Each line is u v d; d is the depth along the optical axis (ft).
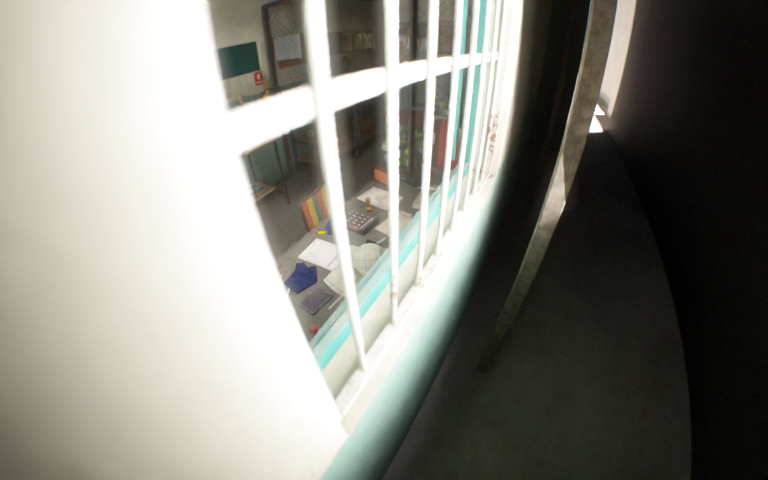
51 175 0.169
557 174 2.524
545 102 12.610
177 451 0.393
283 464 0.793
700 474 2.563
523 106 5.074
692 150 6.288
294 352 0.690
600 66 1.775
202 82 0.354
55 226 0.186
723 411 2.809
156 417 0.348
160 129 0.271
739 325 3.211
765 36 2.242
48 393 0.182
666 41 8.005
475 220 2.933
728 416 2.625
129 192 0.261
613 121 16.753
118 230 0.259
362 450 1.772
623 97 14.805
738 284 3.542
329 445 1.136
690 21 5.630
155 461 0.345
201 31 0.314
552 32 10.396
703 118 5.595
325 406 0.966
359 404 1.478
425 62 1.117
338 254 0.977
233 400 0.521
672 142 7.769
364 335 1.830
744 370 2.685
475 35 1.502
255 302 0.519
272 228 8.733
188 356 0.398
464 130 1.930
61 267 0.199
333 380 1.587
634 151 11.901
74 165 0.191
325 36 10.577
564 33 9.888
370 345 1.773
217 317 0.441
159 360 0.346
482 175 3.202
